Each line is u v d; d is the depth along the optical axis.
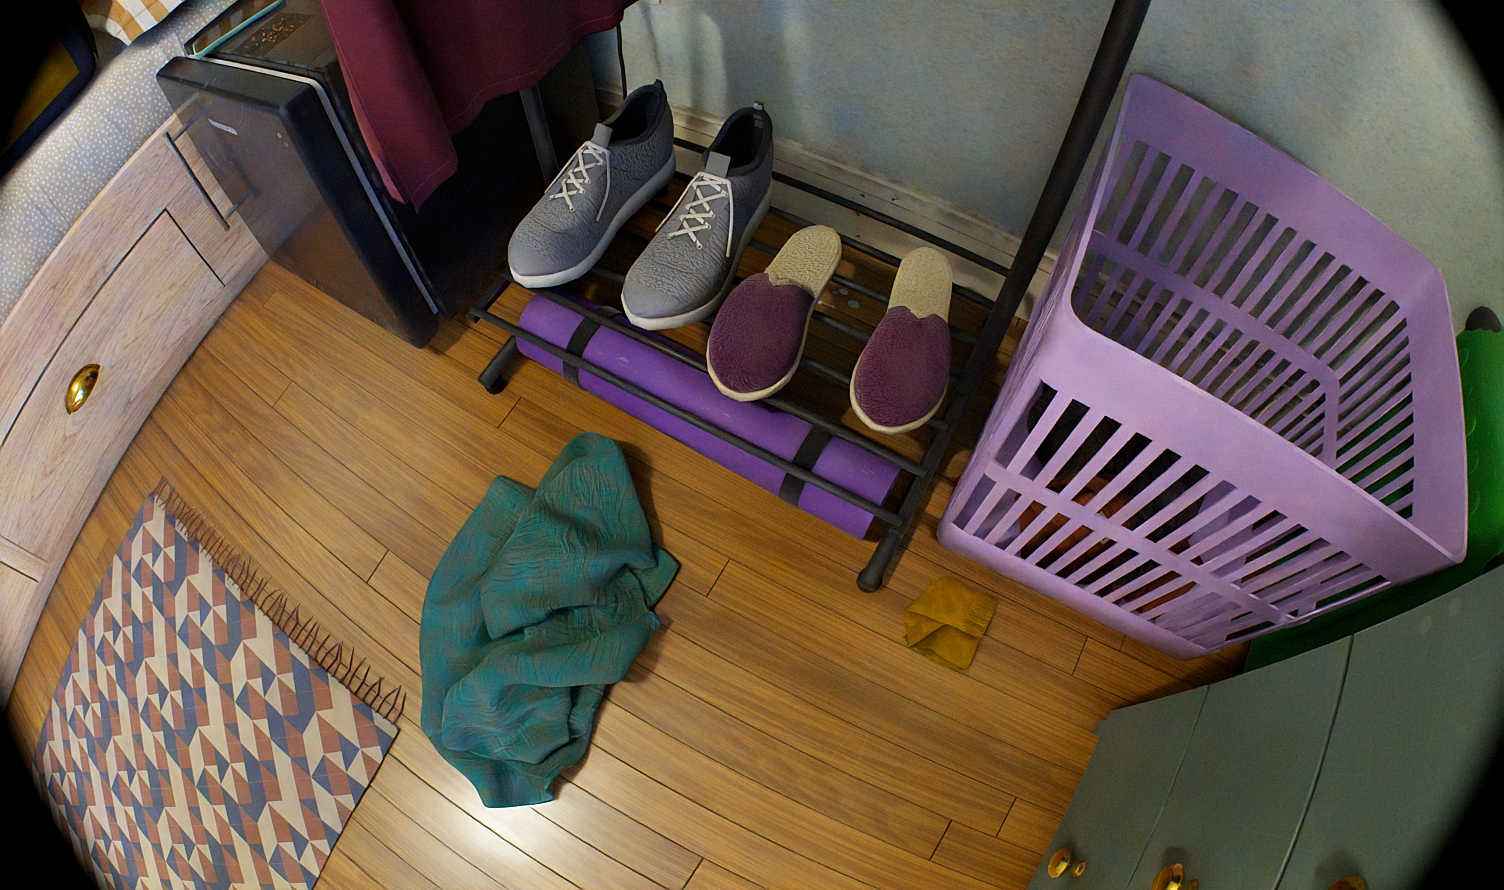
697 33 0.919
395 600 0.861
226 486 0.925
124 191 0.735
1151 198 0.775
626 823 0.748
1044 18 0.656
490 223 0.987
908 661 0.840
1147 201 0.782
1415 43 0.386
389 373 1.016
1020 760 0.780
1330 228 0.593
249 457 0.948
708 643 0.850
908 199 0.994
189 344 1.025
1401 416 0.547
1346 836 0.254
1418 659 0.274
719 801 0.763
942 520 0.879
